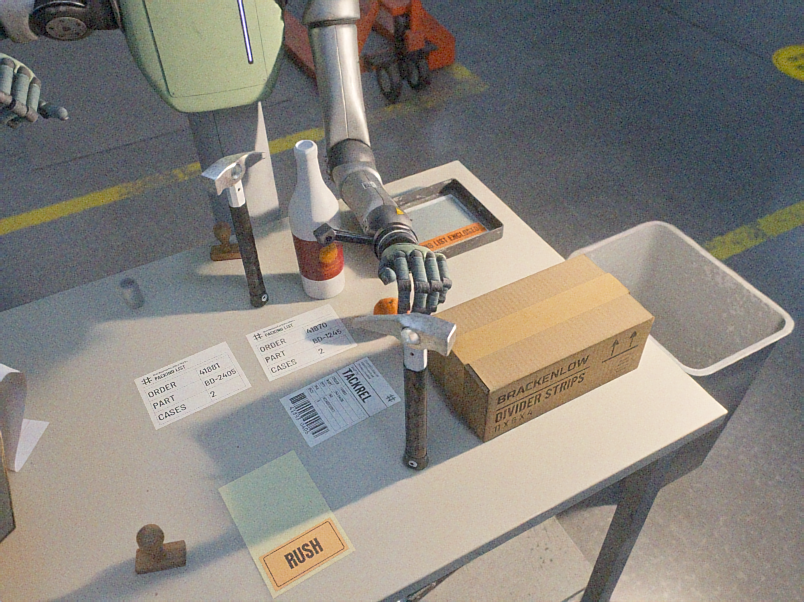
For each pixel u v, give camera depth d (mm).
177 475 979
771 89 3389
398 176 2953
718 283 1713
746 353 1502
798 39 3753
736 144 3064
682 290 1829
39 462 998
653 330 1982
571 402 1051
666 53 3674
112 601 857
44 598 862
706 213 2733
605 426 1020
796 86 3404
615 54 3679
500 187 2882
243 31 1246
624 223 2701
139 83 3514
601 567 1422
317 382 1088
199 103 1313
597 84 3461
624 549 1336
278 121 3284
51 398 1078
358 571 877
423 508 935
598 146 3077
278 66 1322
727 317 1723
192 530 920
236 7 1215
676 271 1826
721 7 4058
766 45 3712
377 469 978
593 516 1852
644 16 3996
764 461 1956
